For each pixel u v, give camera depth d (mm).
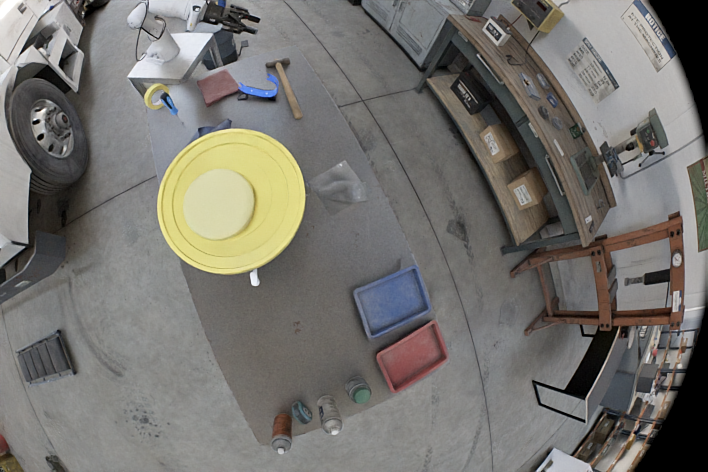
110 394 1483
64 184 1517
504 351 1517
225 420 1472
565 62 835
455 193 1806
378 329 805
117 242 1751
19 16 814
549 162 1007
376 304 824
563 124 974
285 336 810
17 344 1516
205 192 496
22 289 1206
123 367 1543
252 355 796
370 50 2129
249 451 1411
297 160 938
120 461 1317
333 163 935
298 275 852
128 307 1646
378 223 886
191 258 492
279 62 1017
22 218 931
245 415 746
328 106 990
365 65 2079
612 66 428
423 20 1579
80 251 1736
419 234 1742
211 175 503
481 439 1330
